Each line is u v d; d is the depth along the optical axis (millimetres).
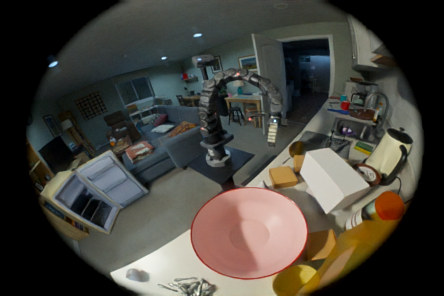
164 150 1720
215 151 764
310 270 137
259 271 155
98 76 2271
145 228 1057
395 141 223
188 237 302
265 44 1588
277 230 272
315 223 272
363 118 758
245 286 155
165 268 207
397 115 409
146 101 4129
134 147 1749
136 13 616
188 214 1211
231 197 338
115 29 751
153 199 1439
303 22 1240
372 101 792
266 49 1644
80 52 802
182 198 1421
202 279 177
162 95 4444
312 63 5252
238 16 1175
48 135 1335
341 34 1024
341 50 1228
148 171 1596
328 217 274
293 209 257
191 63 3911
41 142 1050
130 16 627
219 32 1809
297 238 204
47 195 484
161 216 1203
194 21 1189
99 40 806
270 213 316
